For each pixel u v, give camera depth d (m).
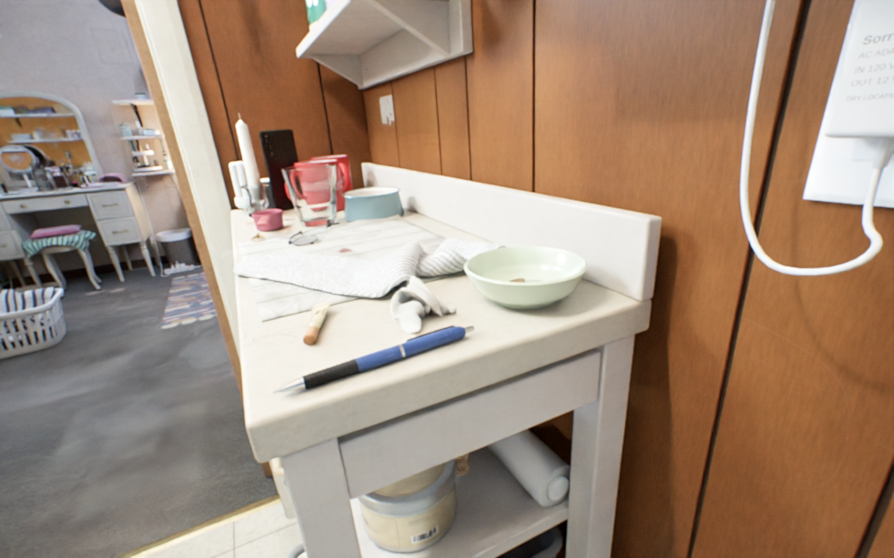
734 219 0.300
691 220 0.329
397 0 0.515
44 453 1.595
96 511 1.327
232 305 0.997
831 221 0.251
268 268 0.479
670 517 0.417
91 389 1.988
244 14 0.846
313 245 0.592
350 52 0.859
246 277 0.483
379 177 0.916
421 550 0.433
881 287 0.238
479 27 0.521
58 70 3.270
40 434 1.702
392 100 0.833
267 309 0.388
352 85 0.972
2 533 1.280
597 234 0.381
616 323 0.348
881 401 0.249
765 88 0.266
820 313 0.266
